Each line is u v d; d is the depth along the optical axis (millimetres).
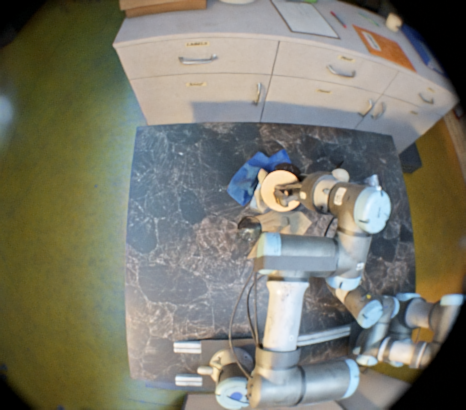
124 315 1477
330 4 799
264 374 273
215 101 1102
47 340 1404
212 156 827
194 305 701
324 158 816
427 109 880
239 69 887
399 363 394
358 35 721
